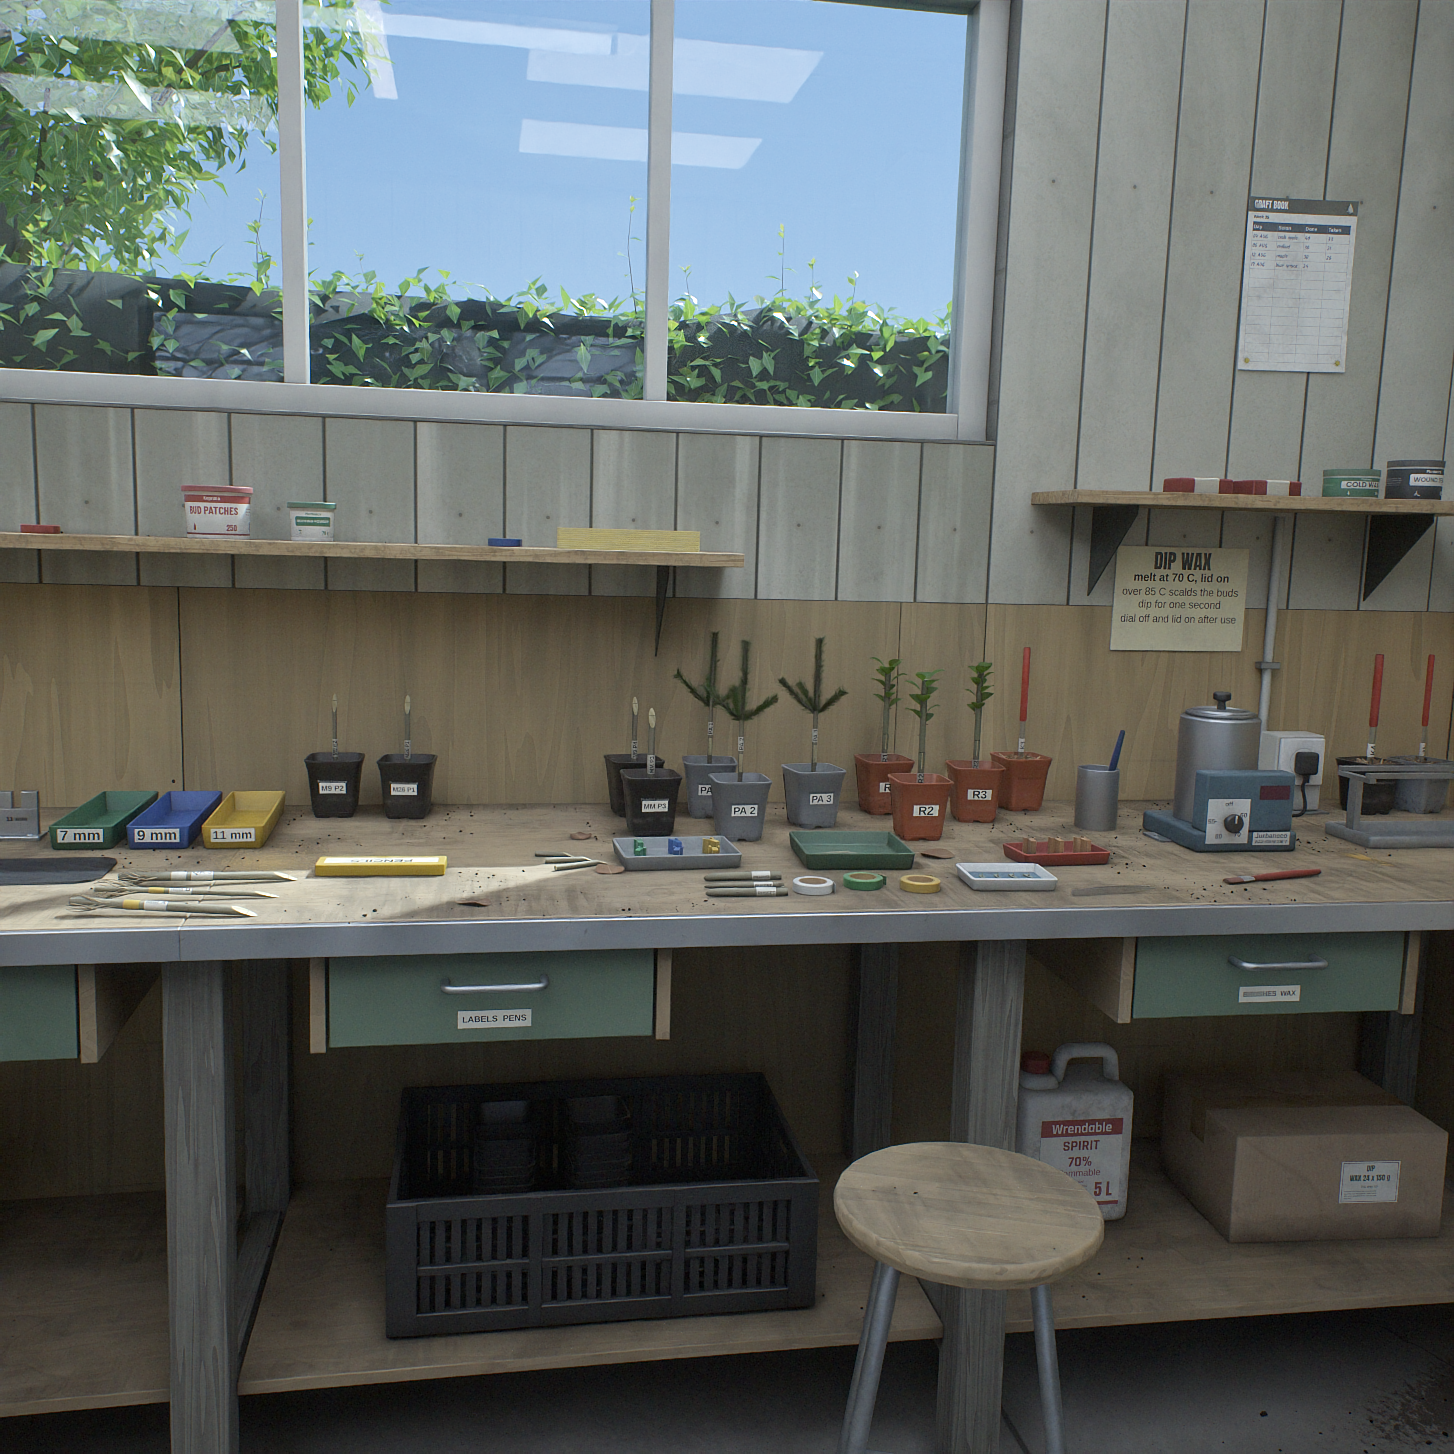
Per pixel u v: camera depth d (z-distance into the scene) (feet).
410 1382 7.104
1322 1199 7.339
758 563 7.861
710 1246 6.433
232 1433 5.832
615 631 7.770
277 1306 6.472
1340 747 8.668
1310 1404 7.157
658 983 5.702
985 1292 6.282
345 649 7.526
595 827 7.207
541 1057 8.046
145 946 5.218
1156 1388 7.240
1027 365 7.972
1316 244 8.162
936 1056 8.486
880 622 8.034
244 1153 7.423
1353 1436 6.916
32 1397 5.781
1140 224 7.969
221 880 5.938
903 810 7.066
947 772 8.238
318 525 7.031
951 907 5.827
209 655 7.408
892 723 8.134
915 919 5.749
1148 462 8.181
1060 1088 7.411
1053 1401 4.749
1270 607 8.379
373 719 7.605
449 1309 6.256
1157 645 8.335
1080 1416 6.988
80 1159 7.665
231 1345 5.779
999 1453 6.687
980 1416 6.367
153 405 7.179
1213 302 8.112
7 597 7.194
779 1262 6.509
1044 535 8.135
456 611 7.601
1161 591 8.290
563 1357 6.143
